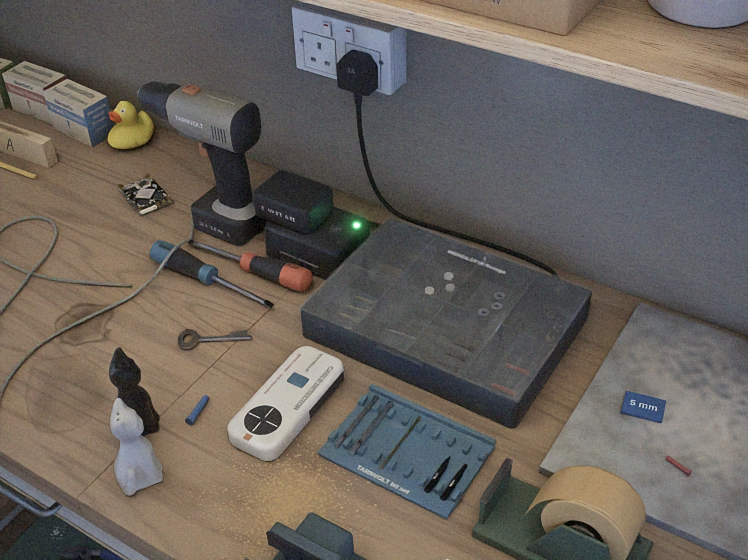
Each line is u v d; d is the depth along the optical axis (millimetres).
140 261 1269
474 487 978
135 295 1217
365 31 1134
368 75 1141
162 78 1456
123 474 963
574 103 1078
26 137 1432
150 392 1089
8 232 1325
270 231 1234
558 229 1200
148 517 959
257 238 1300
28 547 1880
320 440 1030
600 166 1109
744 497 944
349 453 1005
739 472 967
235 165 1223
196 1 1317
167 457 1017
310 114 1324
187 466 1007
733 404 1037
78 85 1497
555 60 805
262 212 1235
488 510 923
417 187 1293
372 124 1271
